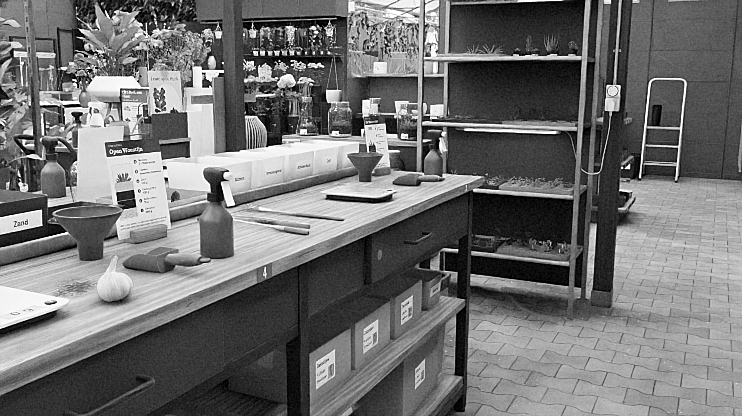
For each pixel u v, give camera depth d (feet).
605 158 13.022
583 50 11.875
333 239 5.368
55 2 44.427
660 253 17.642
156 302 3.774
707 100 30.760
